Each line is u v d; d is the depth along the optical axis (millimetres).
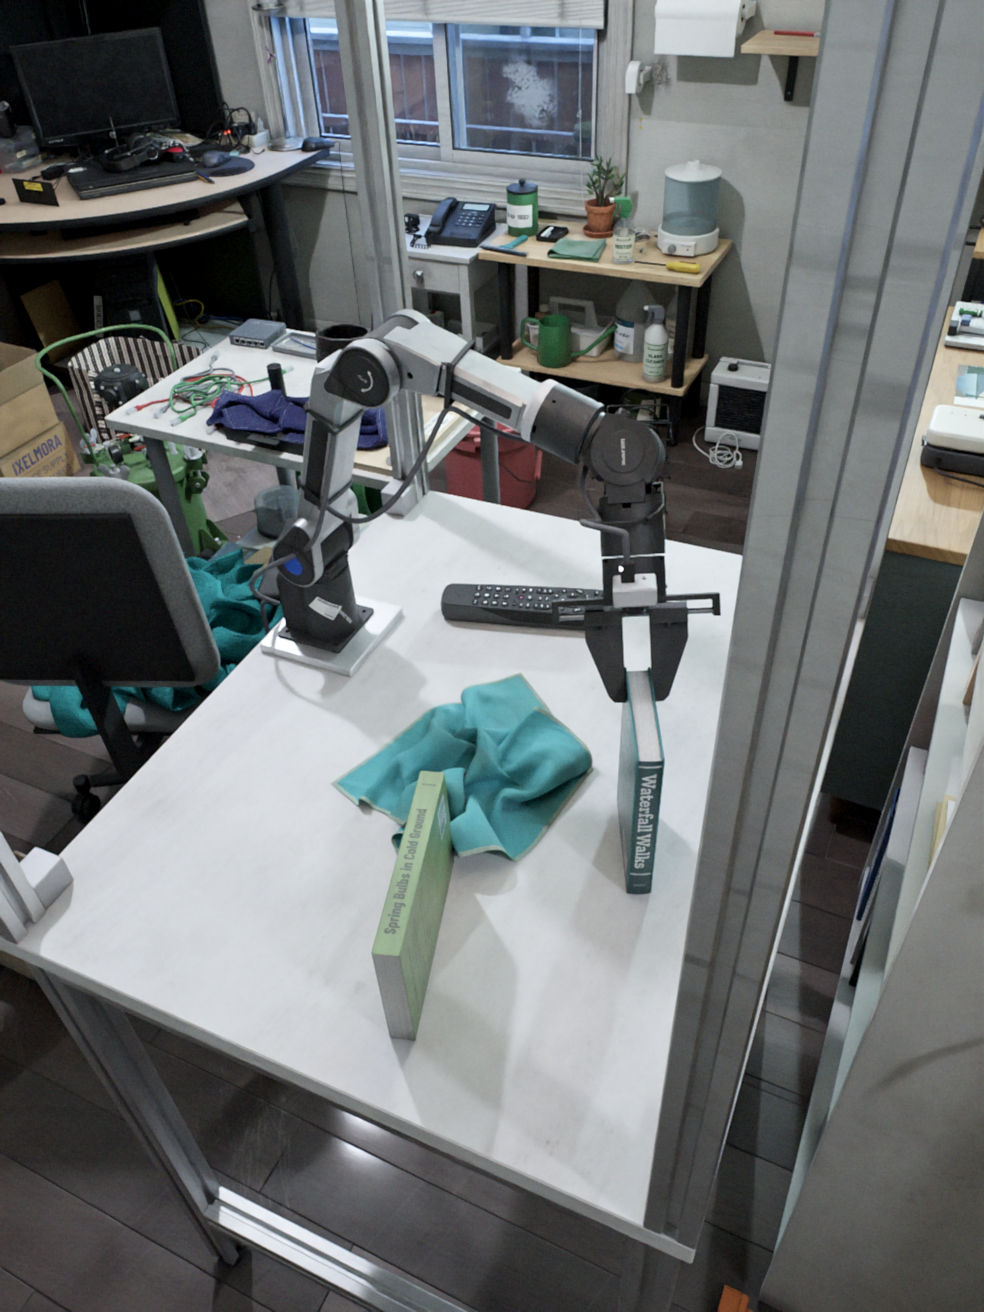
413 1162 1623
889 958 1043
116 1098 1167
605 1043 833
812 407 291
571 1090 804
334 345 1985
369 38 1085
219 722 1142
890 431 286
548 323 3330
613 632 898
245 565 2010
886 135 249
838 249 262
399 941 766
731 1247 1510
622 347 3318
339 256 3809
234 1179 1614
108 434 3352
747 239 3123
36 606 1491
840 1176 1134
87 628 1520
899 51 237
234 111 3492
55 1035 1817
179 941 924
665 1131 616
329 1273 1308
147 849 1007
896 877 1500
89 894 969
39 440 3174
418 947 827
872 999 1353
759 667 359
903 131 247
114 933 934
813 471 313
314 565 1121
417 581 1330
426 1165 1619
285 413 2036
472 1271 1500
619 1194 743
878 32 229
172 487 2262
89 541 1388
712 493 3094
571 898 942
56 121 3320
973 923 797
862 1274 1261
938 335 1031
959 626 1438
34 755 2359
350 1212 1570
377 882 965
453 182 3419
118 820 1038
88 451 2679
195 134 3603
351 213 3673
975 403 1933
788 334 281
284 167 3331
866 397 283
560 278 3474
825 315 273
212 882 973
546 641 1226
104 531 1373
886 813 1821
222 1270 1515
